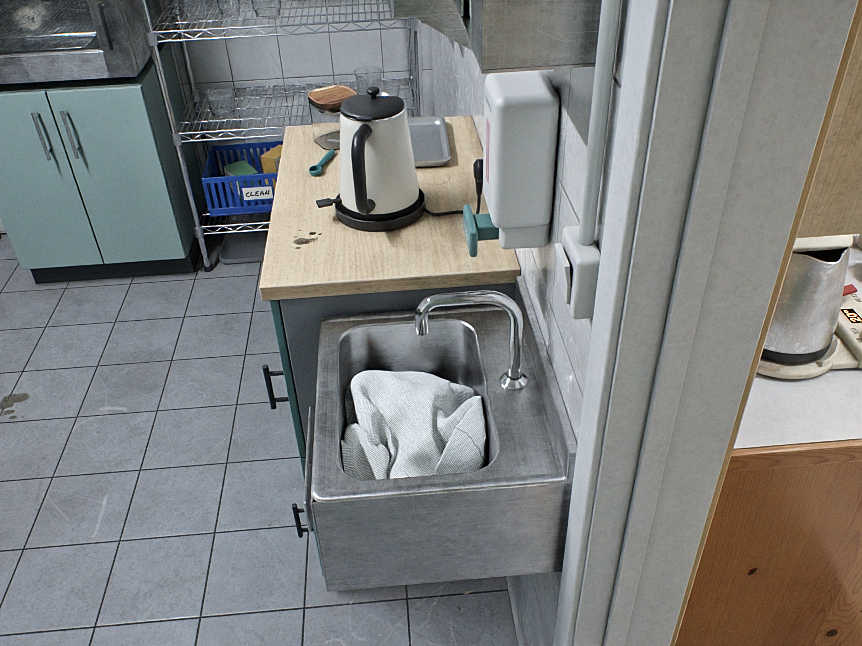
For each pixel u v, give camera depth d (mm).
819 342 1116
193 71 3047
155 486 2200
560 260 865
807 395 1111
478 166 1341
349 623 1839
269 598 1900
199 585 1937
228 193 2965
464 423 1192
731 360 830
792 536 1178
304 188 1632
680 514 984
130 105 2598
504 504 1065
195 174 3221
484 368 1239
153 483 2209
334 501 1035
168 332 2775
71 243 2894
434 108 3164
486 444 1183
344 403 1264
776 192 708
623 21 712
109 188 2773
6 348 2732
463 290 1385
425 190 1607
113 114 2612
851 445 1033
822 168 796
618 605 1078
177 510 2128
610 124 775
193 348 2696
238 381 2549
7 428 2409
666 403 845
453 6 1103
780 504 1128
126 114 2615
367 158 1410
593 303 859
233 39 2986
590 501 964
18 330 2815
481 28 749
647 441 879
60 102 2574
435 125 1864
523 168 1017
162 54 2856
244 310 2866
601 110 756
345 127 1403
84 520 2112
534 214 1061
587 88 850
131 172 2742
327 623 1841
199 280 3037
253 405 2454
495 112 976
